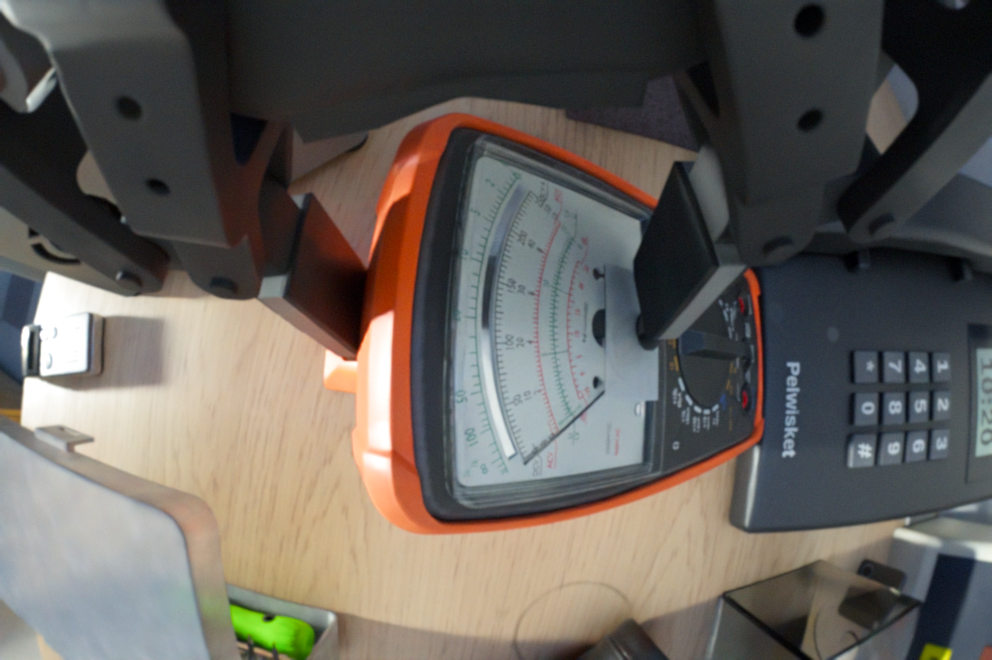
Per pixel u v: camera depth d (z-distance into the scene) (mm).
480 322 75
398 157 75
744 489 141
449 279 71
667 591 143
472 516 67
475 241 77
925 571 100
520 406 76
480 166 80
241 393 166
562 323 85
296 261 63
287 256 63
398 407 63
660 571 146
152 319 174
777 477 132
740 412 124
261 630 121
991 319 95
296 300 62
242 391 166
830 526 117
